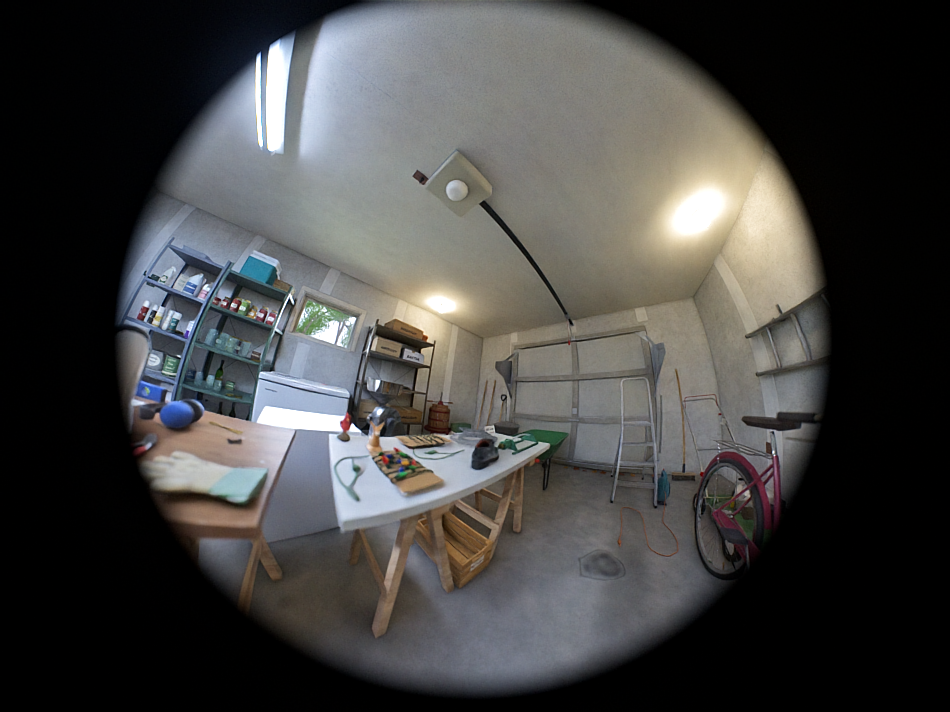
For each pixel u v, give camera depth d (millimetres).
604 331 2247
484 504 1125
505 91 344
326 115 334
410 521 345
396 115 449
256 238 990
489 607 247
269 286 1005
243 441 221
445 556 375
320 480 563
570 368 2490
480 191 802
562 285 1892
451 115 480
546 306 2422
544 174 769
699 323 1187
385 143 601
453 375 3281
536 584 344
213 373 647
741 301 499
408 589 296
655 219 750
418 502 318
